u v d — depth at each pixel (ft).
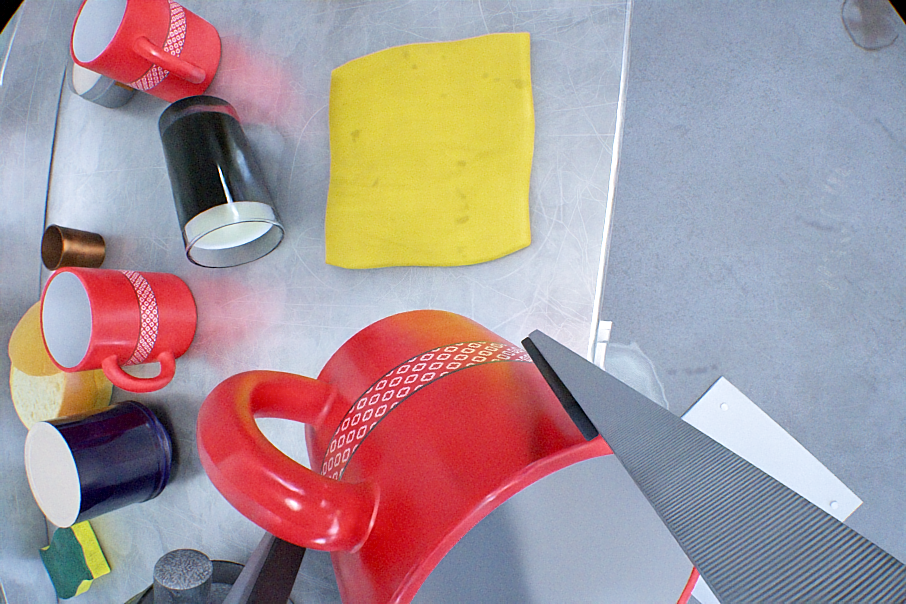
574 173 0.935
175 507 1.359
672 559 0.351
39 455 1.086
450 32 1.009
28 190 1.472
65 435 1.042
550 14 0.935
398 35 1.052
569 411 0.200
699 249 3.482
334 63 1.111
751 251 3.358
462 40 0.964
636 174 3.611
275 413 0.377
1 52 1.282
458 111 0.968
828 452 3.214
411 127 1.005
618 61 0.896
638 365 3.664
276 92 1.172
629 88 3.594
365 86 1.045
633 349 3.672
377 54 1.036
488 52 0.944
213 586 1.102
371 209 1.044
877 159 3.014
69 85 1.307
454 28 1.006
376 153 1.038
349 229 1.066
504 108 0.936
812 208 3.197
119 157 1.391
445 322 0.463
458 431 0.277
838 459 3.189
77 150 1.474
